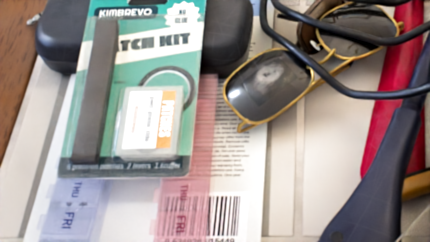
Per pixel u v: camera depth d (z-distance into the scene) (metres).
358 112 0.541
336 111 0.543
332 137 0.528
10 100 0.574
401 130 0.481
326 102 0.549
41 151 0.539
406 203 0.490
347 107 0.545
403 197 0.476
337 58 0.576
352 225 0.441
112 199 0.506
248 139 0.530
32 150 0.541
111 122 0.514
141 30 0.553
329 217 0.487
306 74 0.533
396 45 0.570
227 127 0.538
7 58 0.603
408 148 0.475
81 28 0.565
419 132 0.519
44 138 0.547
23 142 0.546
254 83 0.532
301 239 0.480
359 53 0.544
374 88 0.554
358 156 0.516
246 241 0.478
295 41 0.591
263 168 0.513
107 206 0.502
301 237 0.480
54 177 0.522
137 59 0.540
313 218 0.488
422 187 0.478
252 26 0.584
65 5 0.583
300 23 0.561
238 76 0.540
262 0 0.608
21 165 0.533
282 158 0.520
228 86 0.539
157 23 0.555
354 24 0.557
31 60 0.600
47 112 0.563
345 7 0.574
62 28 0.566
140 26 0.555
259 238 0.479
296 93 0.526
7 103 0.572
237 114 0.527
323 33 0.554
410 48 0.566
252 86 0.531
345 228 0.441
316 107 0.547
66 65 0.569
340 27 0.548
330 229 0.444
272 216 0.491
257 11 0.614
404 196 0.476
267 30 0.572
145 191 0.508
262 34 0.596
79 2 0.584
